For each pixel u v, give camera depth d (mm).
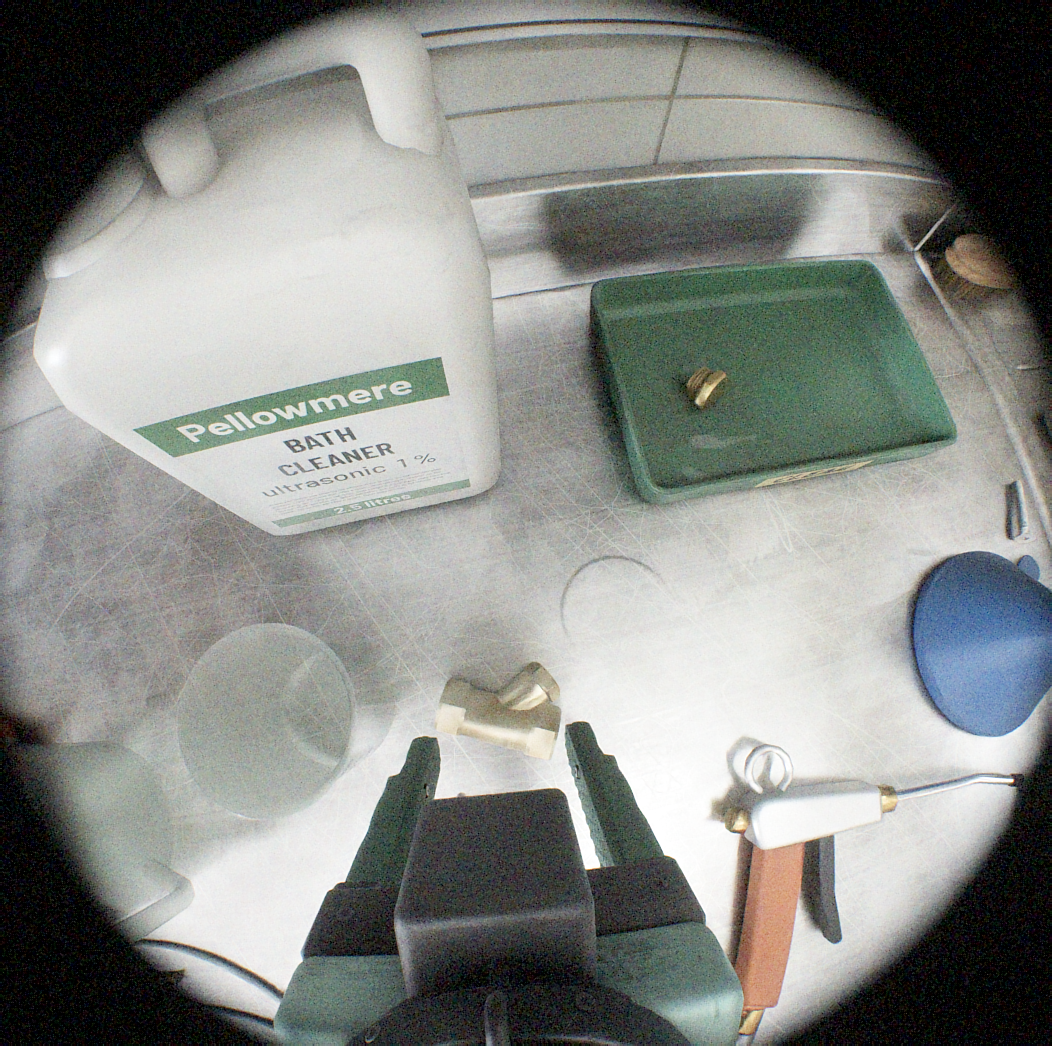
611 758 176
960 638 254
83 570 279
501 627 276
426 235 125
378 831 141
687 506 297
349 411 173
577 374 319
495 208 261
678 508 296
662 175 262
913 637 279
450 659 271
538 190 256
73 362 119
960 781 244
